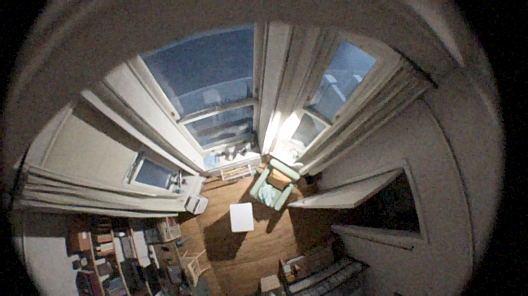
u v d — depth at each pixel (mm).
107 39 73
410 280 591
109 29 66
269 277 2015
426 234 562
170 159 1405
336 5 107
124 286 742
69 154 438
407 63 365
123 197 845
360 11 110
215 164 2245
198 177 2499
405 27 117
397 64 367
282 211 2632
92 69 88
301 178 2819
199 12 98
